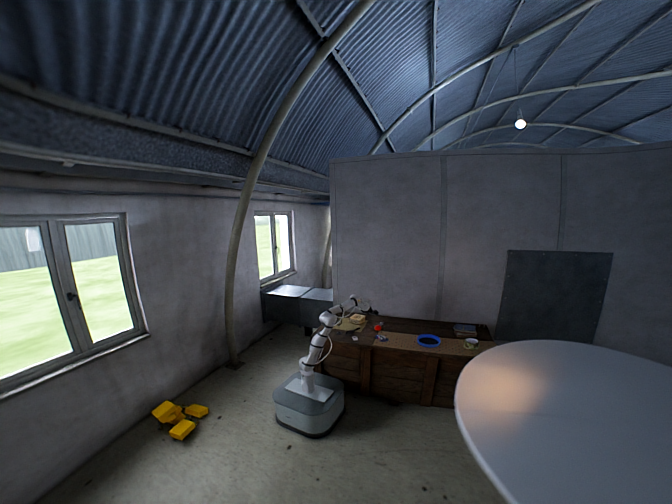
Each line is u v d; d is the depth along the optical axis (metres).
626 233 1.540
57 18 0.689
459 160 1.948
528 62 3.505
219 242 2.407
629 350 1.643
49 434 1.101
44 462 1.101
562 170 1.648
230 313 2.286
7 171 0.950
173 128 1.232
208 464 1.239
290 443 1.451
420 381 1.704
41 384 1.051
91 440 1.248
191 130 1.370
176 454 1.289
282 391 1.703
